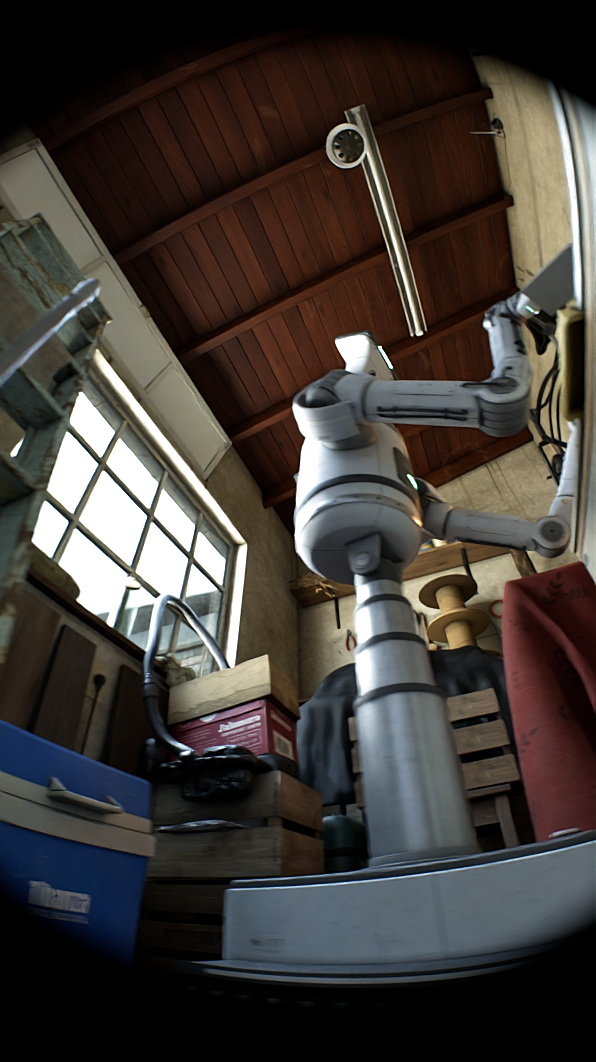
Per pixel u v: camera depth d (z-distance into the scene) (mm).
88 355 1224
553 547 1123
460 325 2738
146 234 2110
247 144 1965
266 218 2210
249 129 1923
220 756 1089
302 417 1019
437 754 632
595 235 517
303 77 1816
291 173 1989
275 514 3468
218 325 2505
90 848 604
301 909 499
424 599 2726
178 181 1995
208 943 858
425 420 914
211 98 1791
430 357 2987
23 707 1012
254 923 514
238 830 1026
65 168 1813
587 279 578
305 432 1054
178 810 1117
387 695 702
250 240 2261
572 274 833
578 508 945
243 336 2582
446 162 2221
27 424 954
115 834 651
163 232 2014
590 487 838
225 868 970
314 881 518
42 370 950
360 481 986
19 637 1079
